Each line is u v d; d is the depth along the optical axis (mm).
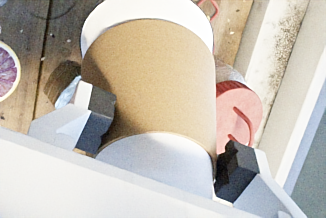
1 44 472
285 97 635
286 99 633
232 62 638
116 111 175
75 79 520
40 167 118
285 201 167
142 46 190
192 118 175
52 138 139
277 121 647
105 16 212
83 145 168
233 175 176
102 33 207
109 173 127
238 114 427
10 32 506
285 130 632
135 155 162
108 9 213
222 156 191
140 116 170
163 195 130
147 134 166
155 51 189
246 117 418
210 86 198
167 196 130
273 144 652
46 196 112
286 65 637
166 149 163
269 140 660
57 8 515
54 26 522
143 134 167
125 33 197
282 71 639
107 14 211
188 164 163
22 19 505
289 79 629
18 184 111
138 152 163
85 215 113
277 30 605
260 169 177
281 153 637
